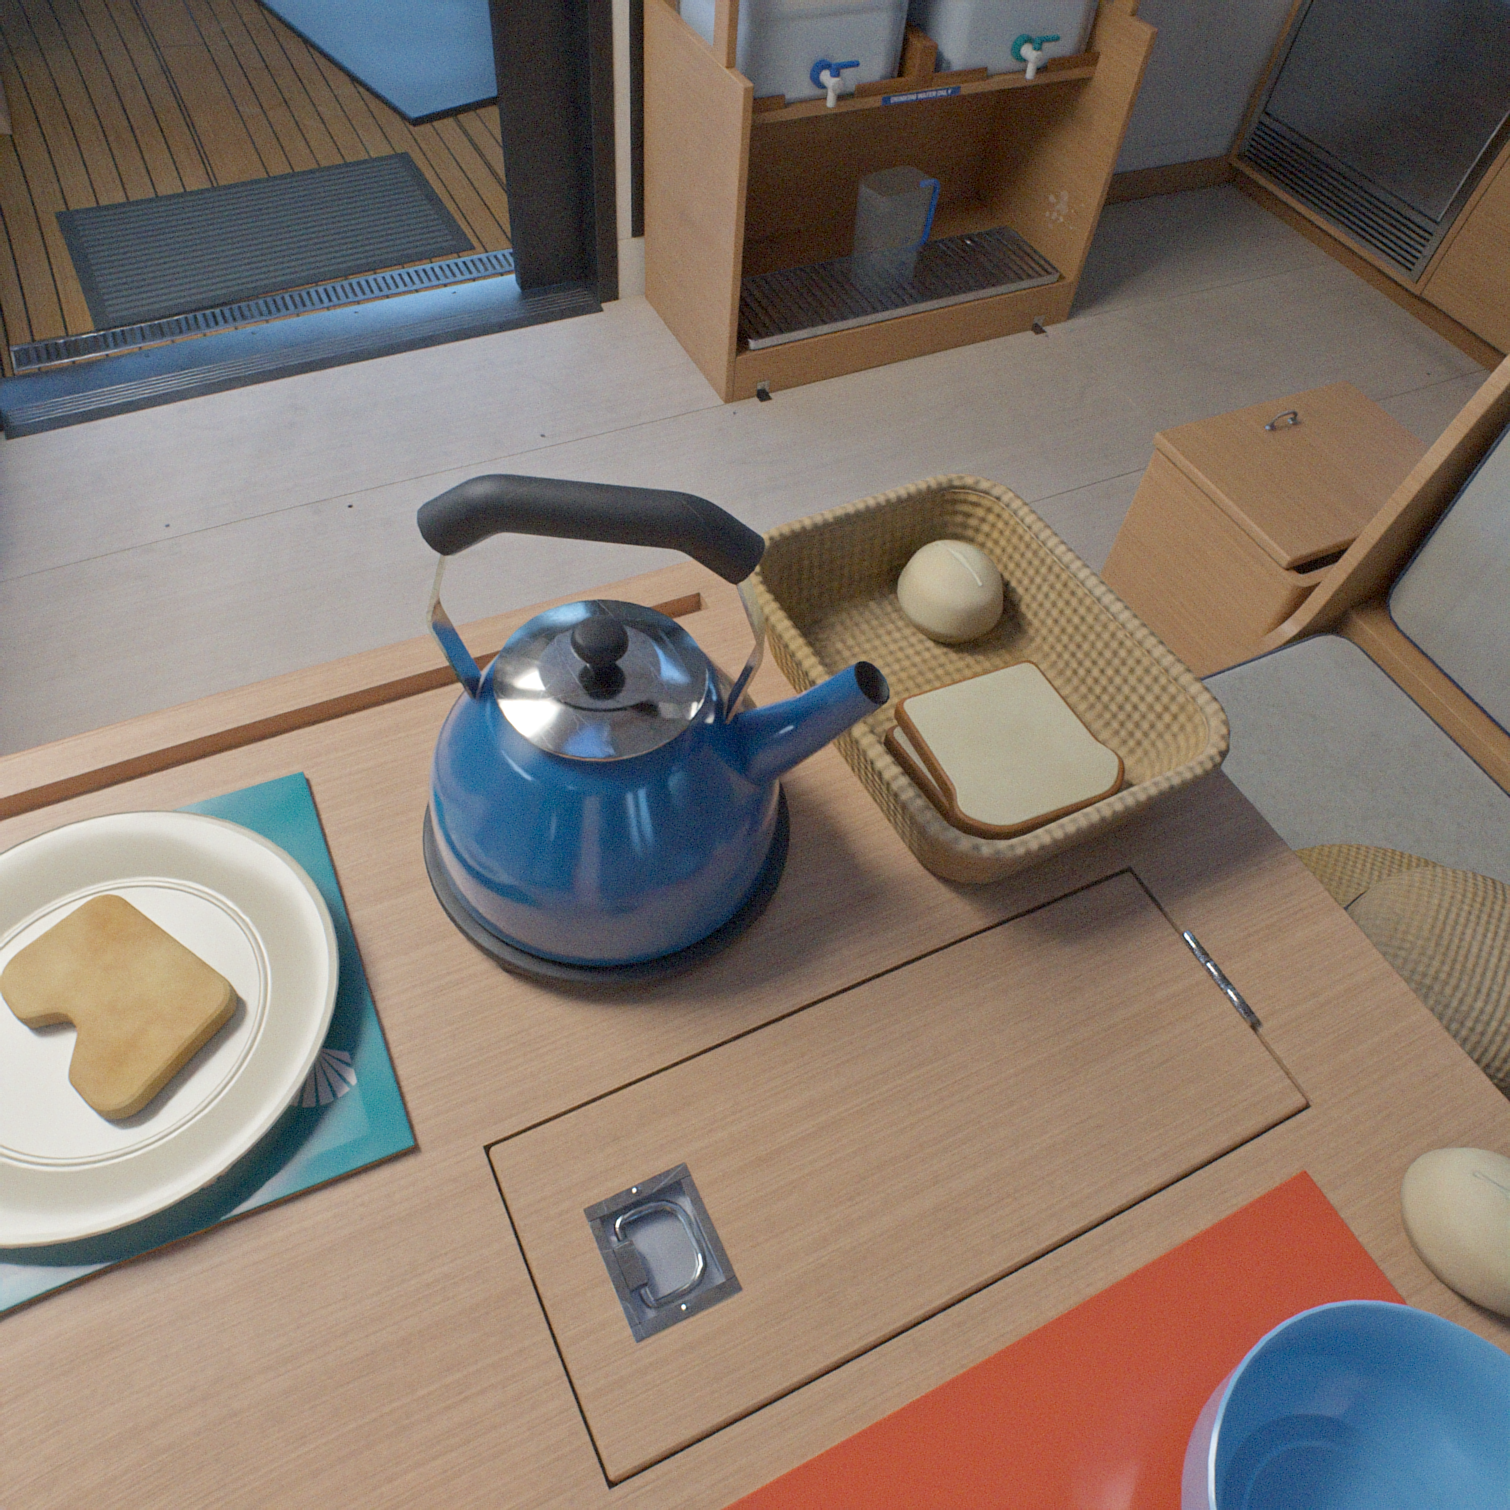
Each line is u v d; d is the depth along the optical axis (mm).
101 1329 428
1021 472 1963
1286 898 581
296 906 519
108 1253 440
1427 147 2186
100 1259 438
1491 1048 785
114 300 2083
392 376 2005
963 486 664
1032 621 660
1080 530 1883
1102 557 1847
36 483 1787
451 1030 509
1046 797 571
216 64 2684
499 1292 446
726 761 483
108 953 495
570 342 2101
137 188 2332
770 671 650
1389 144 2246
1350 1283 464
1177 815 608
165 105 2549
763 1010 525
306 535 1755
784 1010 525
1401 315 2366
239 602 1663
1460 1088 524
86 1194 441
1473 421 983
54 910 518
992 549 675
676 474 1901
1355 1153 503
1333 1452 423
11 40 2635
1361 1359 422
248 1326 432
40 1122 462
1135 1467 420
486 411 1964
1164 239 2481
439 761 500
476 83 2670
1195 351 2224
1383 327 2332
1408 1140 508
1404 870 973
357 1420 416
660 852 470
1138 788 536
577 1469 412
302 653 1613
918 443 1993
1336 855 983
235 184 2357
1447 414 2161
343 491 1820
